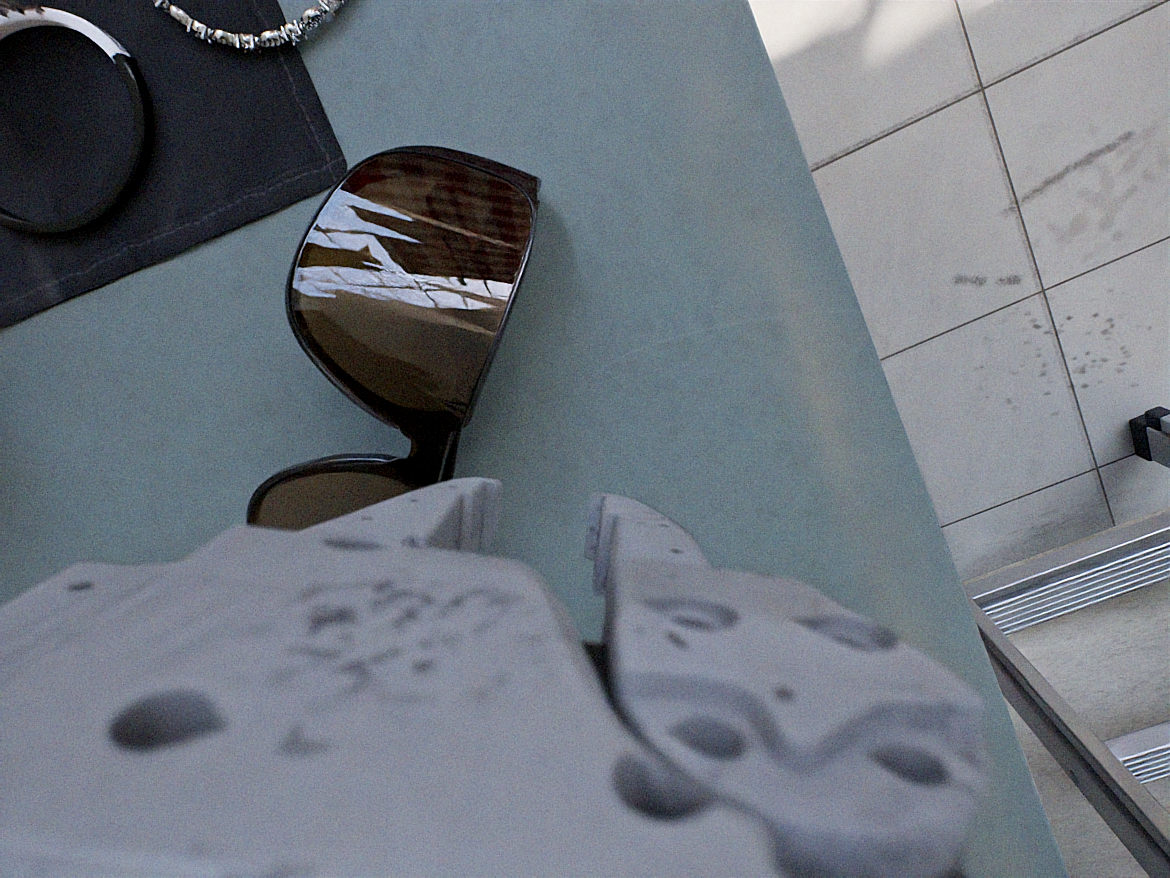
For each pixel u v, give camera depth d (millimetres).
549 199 195
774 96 185
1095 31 907
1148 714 774
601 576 105
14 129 197
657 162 191
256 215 200
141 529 231
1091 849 673
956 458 1068
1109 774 592
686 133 189
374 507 92
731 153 189
